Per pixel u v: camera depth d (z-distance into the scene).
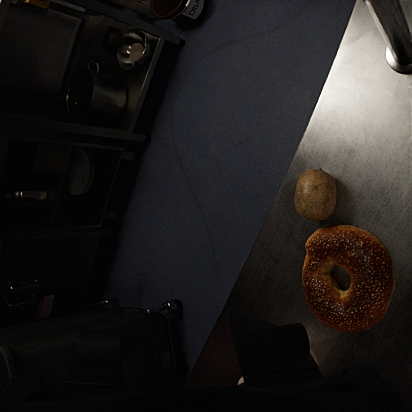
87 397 0.103
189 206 1.641
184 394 0.101
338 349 0.341
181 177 1.669
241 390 0.101
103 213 1.784
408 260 0.299
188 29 1.629
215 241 1.553
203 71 1.578
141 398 0.101
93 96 1.513
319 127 0.354
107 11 1.280
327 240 0.328
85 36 1.903
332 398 0.103
